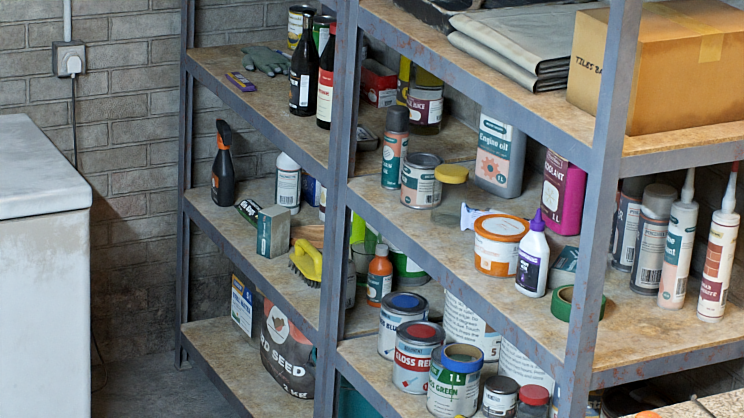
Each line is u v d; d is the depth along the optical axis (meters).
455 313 3.667
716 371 3.207
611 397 3.285
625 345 2.932
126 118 4.416
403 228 3.340
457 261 3.211
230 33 4.463
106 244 4.541
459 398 3.421
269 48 4.362
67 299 3.825
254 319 4.703
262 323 4.395
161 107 4.453
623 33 2.578
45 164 3.835
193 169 4.578
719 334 2.996
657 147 2.713
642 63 2.695
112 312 4.638
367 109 3.977
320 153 3.691
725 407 2.872
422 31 3.221
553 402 3.415
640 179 3.135
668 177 3.259
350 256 4.156
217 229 4.259
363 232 4.198
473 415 3.465
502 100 2.920
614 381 2.886
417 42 3.168
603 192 2.692
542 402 3.370
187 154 4.443
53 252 3.758
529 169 3.684
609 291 3.132
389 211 3.415
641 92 2.719
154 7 4.326
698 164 2.773
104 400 4.500
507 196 3.511
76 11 4.227
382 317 3.647
